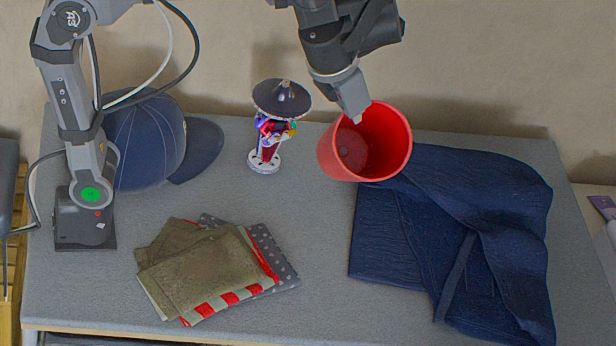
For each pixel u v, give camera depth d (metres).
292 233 1.438
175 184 1.491
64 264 1.382
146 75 1.602
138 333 1.327
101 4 1.065
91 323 1.318
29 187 1.386
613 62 1.518
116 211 1.452
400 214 1.460
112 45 1.558
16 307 1.795
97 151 1.270
